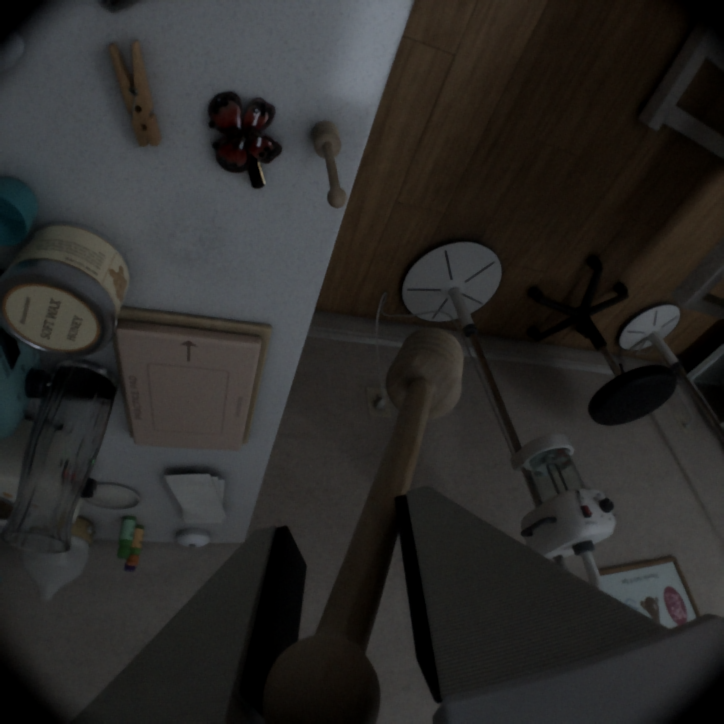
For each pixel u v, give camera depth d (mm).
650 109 1138
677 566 1380
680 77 1037
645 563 1348
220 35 258
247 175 337
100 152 303
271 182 345
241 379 494
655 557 1399
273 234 382
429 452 1407
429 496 60
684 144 1293
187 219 359
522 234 1518
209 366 469
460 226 1460
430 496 60
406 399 99
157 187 333
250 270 409
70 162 304
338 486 1223
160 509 811
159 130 299
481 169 1305
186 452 655
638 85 1132
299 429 1308
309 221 377
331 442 1313
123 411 554
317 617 975
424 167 1279
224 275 410
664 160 1335
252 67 277
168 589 913
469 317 1489
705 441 1977
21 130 277
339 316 1695
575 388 1903
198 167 326
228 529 934
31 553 715
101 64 257
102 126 289
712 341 2229
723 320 2089
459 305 1533
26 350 395
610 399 1405
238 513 868
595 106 1177
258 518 1090
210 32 256
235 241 383
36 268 296
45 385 416
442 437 1467
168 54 261
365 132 323
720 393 2336
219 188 342
